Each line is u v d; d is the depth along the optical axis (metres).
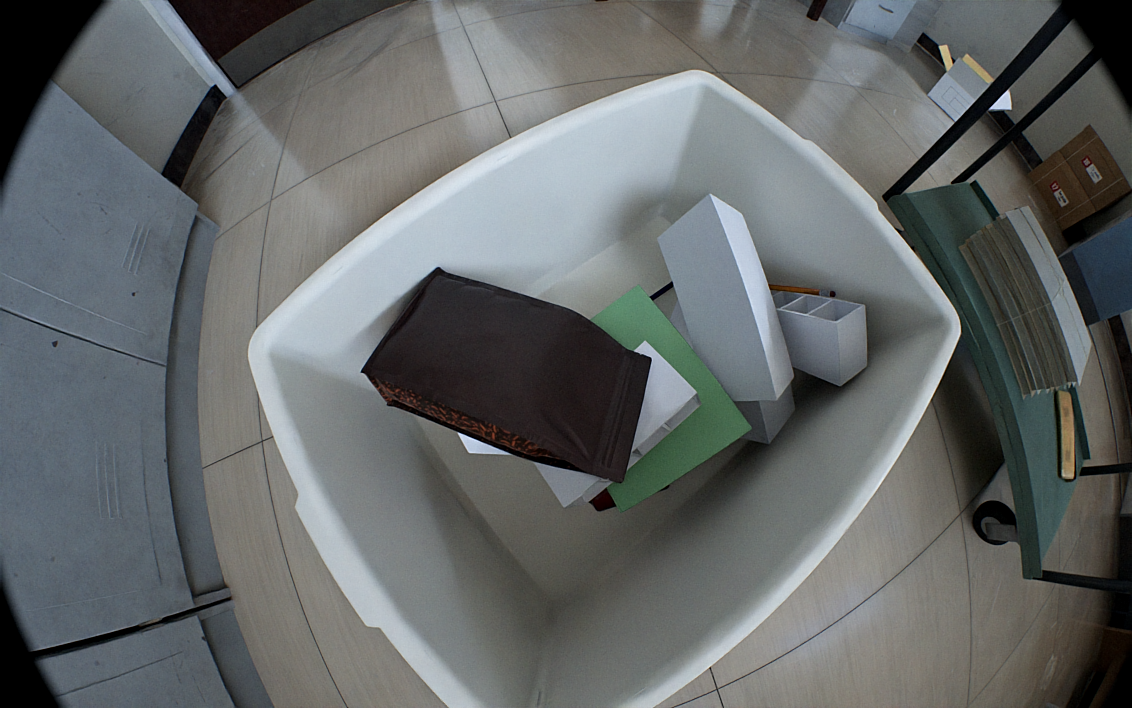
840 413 0.291
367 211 0.535
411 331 0.258
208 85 0.638
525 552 0.410
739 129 0.296
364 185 0.551
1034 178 0.714
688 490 0.428
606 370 0.306
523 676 0.221
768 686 0.361
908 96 0.730
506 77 0.627
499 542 0.405
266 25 0.589
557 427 0.259
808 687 0.356
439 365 0.247
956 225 0.378
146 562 0.226
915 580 0.387
